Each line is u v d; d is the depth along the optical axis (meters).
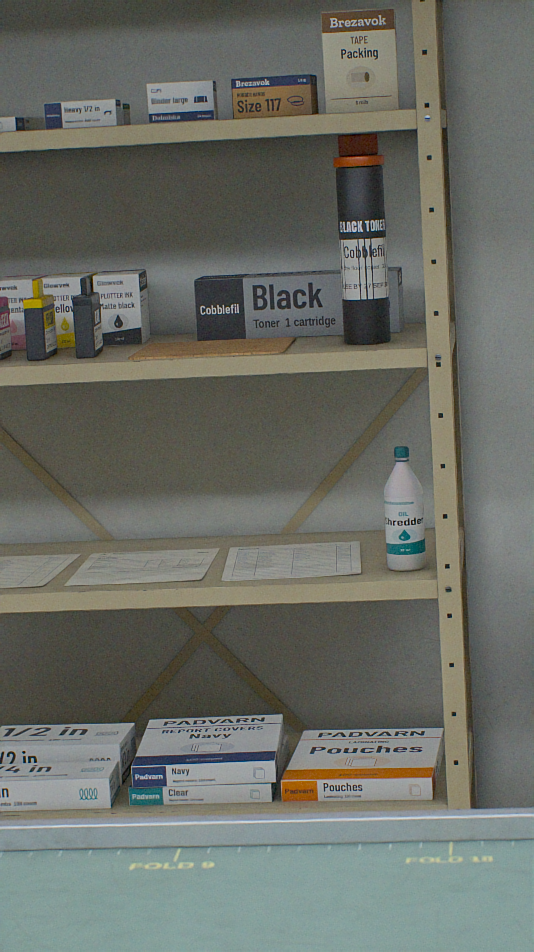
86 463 3.952
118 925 1.756
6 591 3.547
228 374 3.439
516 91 3.785
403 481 3.513
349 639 3.952
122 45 3.838
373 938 1.696
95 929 1.750
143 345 3.707
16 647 4.014
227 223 3.865
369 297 3.483
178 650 3.985
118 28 3.834
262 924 1.740
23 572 3.694
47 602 3.520
